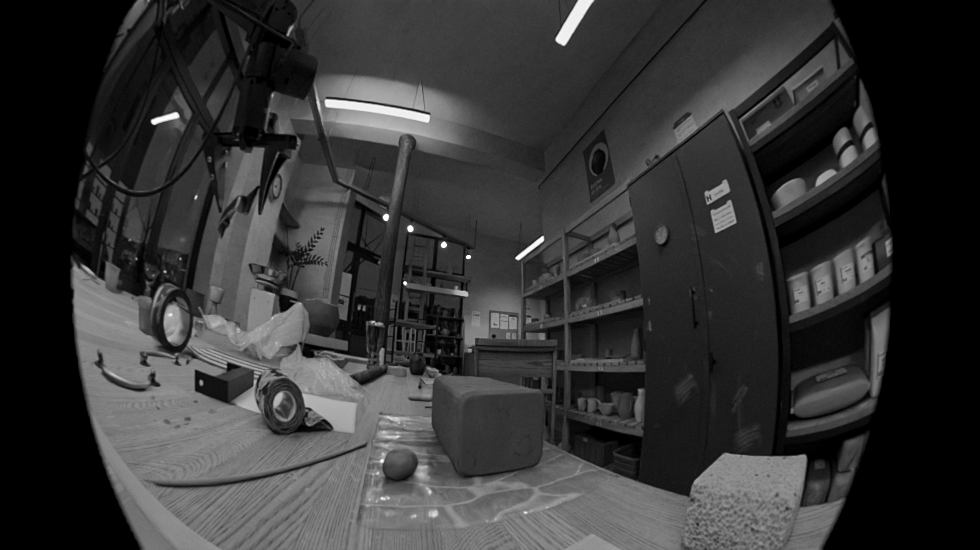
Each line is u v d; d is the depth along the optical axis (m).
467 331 5.728
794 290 0.416
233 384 0.199
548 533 0.117
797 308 0.392
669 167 1.103
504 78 2.551
